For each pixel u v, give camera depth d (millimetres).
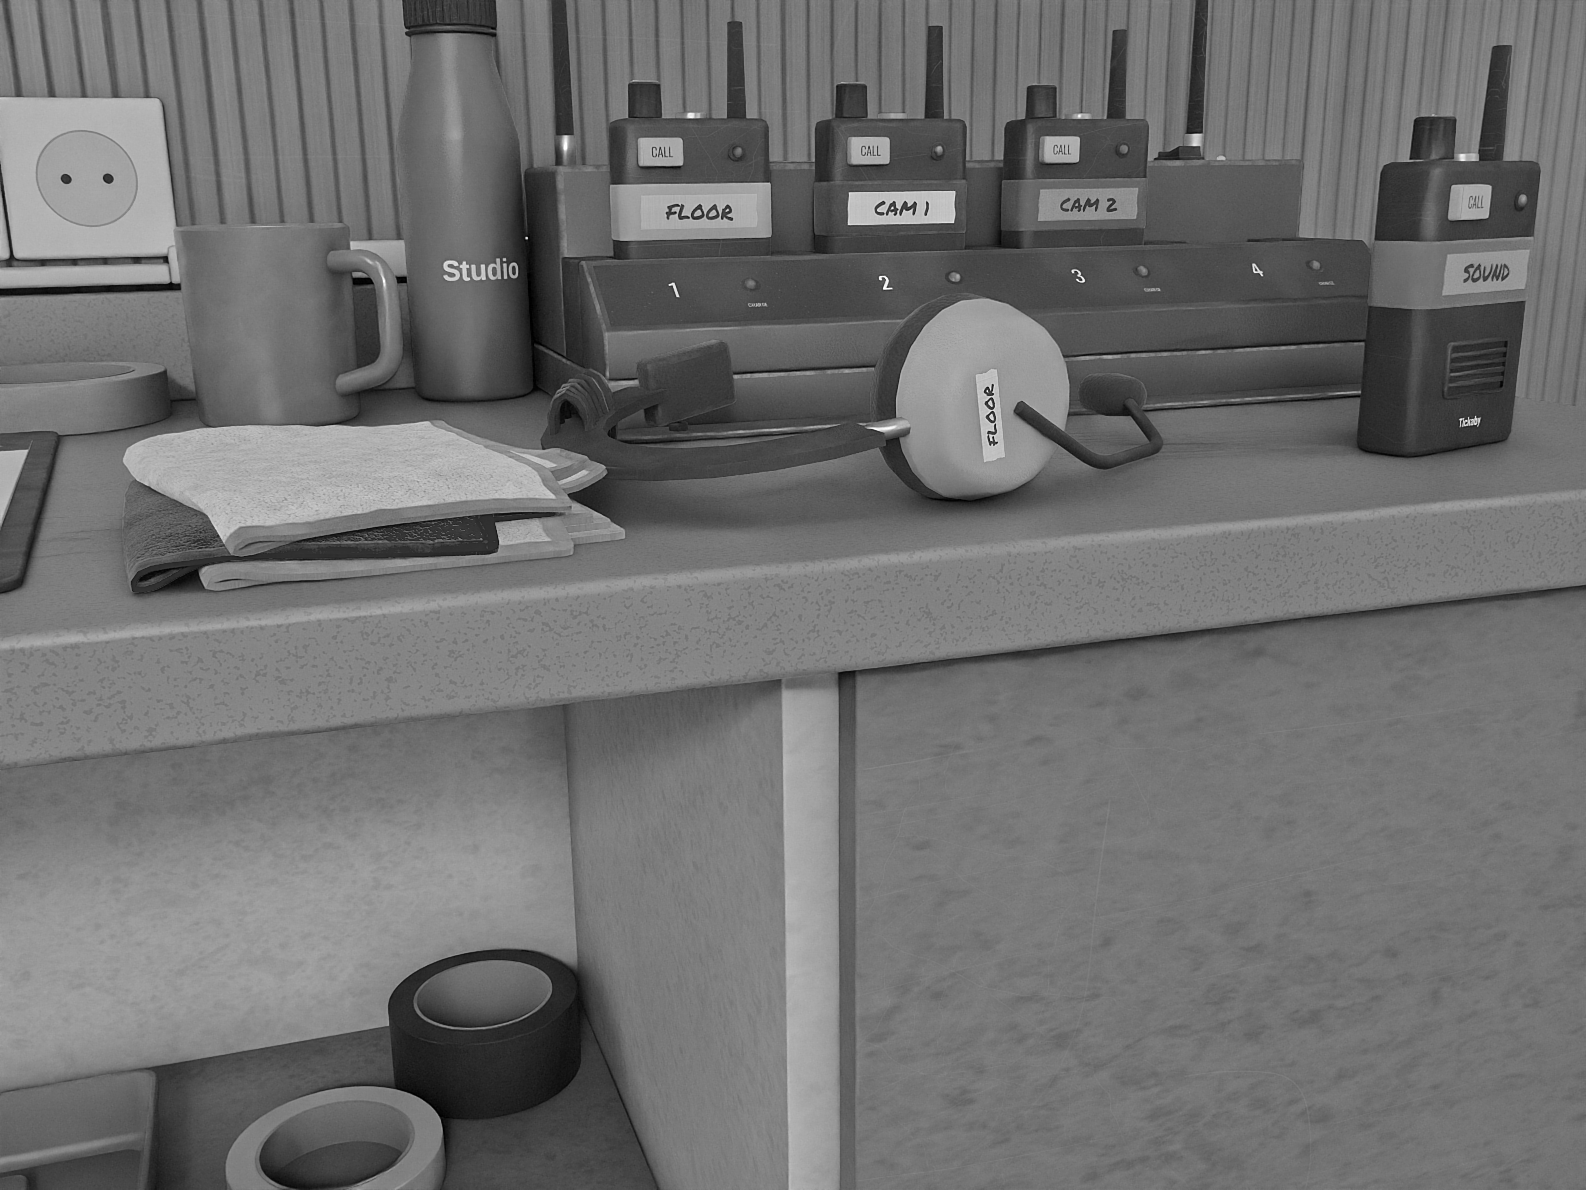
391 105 879
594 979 956
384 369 738
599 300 714
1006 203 825
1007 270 786
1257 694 565
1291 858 590
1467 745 604
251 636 424
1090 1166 596
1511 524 558
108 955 914
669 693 685
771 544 496
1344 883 602
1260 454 646
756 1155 619
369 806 942
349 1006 971
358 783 937
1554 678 610
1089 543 503
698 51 926
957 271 778
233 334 724
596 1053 946
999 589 496
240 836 921
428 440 557
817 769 537
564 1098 900
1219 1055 603
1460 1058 647
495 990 962
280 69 856
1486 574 560
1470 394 640
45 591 449
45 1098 839
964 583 491
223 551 449
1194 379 806
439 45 792
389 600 436
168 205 847
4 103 810
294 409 738
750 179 759
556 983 930
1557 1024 661
